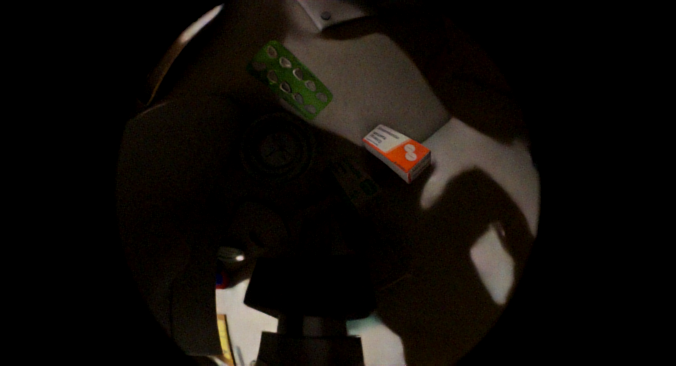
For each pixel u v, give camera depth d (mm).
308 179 209
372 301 60
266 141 137
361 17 59
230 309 265
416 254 158
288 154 159
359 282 74
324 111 144
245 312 237
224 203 176
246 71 82
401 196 221
